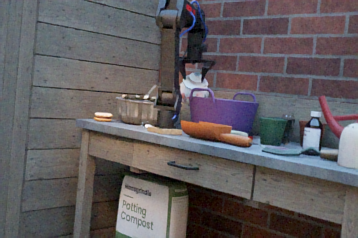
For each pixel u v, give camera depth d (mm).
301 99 1721
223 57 2013
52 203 1913
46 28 1813
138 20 2141
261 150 1292
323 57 1701
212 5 2064
